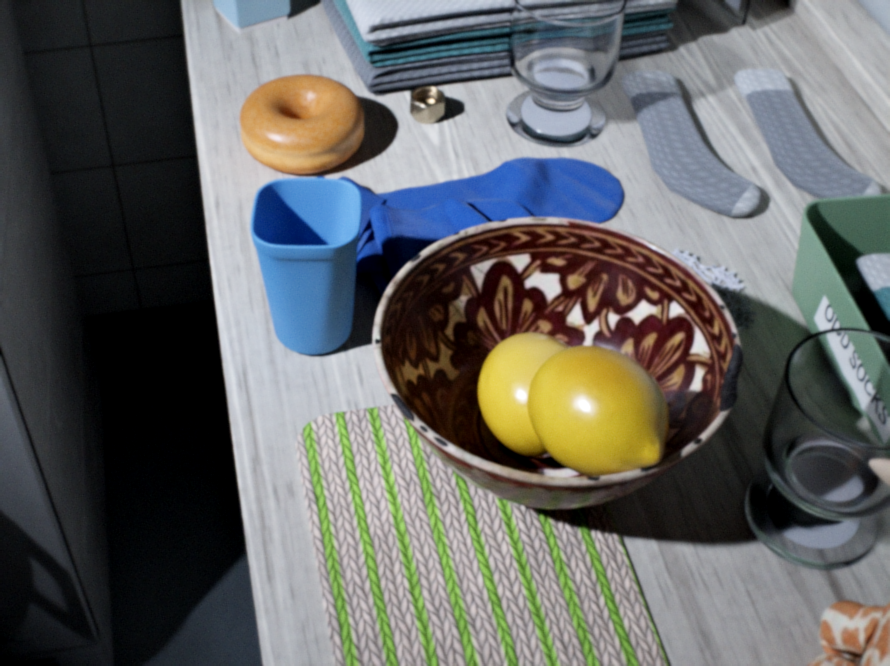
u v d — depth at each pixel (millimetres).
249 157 901
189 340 1970
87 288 1843
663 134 917
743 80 978
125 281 1850
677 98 954
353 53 972
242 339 769
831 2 1013
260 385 742
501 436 659
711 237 855
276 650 614
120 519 1751
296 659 611
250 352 761
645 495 692
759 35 1052
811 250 760
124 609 1645
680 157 897
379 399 737
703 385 665
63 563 1330
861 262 779
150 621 1634
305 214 742
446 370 711
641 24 993
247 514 674
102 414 1858
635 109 948
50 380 1375
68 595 1376
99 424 1801
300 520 672
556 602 638
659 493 694
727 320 661
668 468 598
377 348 636
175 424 1882
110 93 1608
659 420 583
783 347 780
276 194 729
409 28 925
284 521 671
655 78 971
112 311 1888
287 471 696
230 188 875
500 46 967
